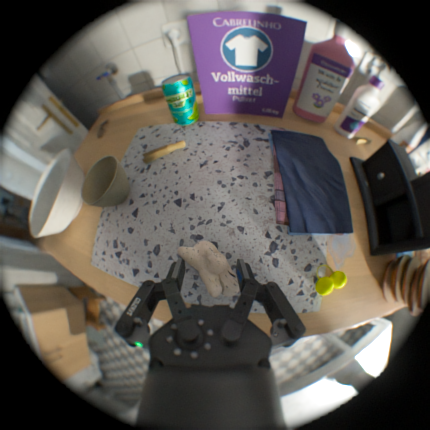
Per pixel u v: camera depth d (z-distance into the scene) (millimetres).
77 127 356
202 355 55
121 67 263
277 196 212
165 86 190
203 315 85
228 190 230
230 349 59
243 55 147
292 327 69
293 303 168
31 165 910
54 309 435
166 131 292
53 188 244
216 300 183
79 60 162
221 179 237
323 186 203
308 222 190
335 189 197
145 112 340
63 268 824
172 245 213
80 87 281
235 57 153
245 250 201
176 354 54
